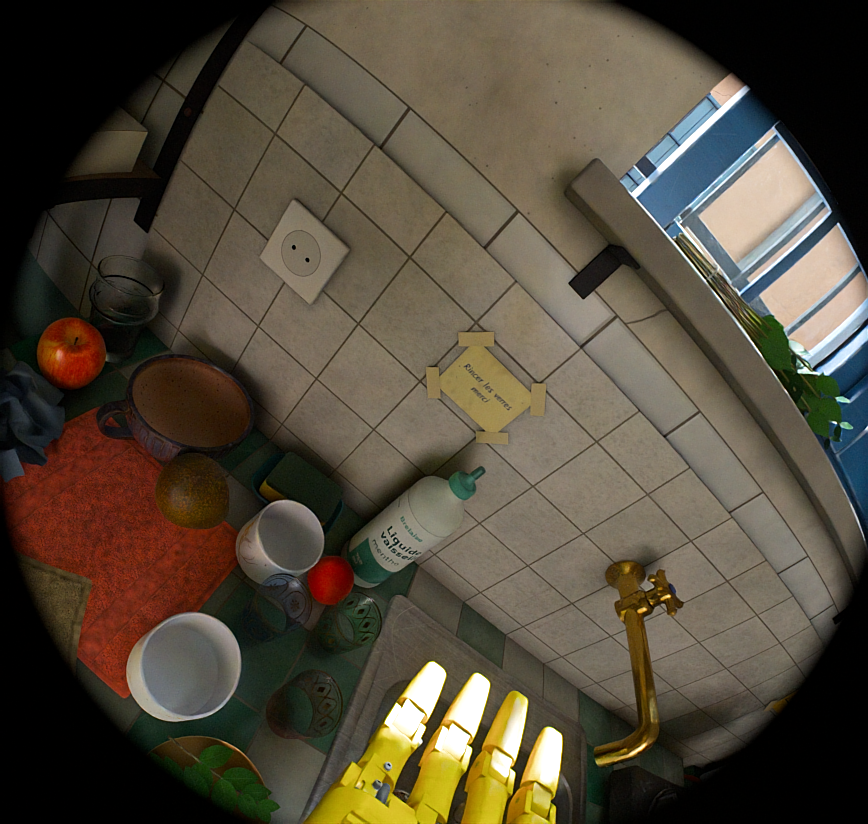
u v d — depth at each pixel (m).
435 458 0.517
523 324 0.417
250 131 0.388
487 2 0.302
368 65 0.348
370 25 0.330
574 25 0.297
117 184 0.375
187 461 0.366
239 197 0.423
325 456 0.558
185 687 0.310
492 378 0.448
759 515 0.461
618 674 0.630
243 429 0.479
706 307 0.305
